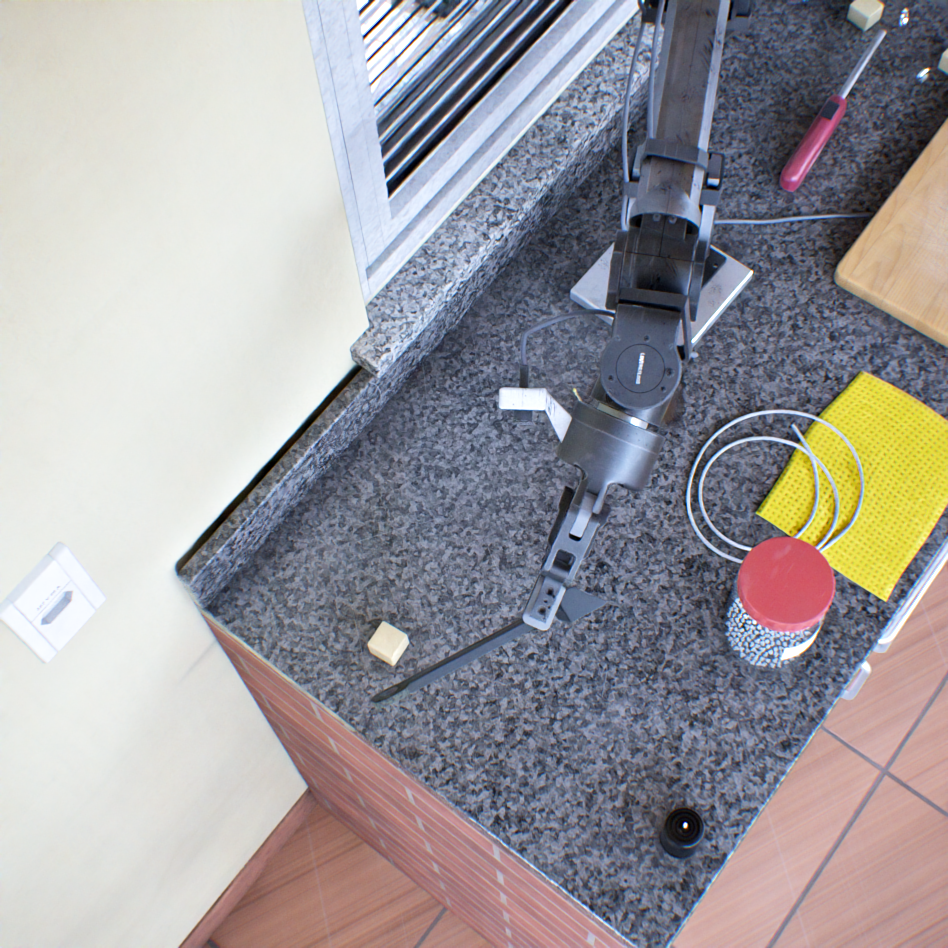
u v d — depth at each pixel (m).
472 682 1.379
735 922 2.138
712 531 1.436
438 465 1.478
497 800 1.330
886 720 2.257
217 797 1.853
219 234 1.116
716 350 1.523
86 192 0.955
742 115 1.652
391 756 1.353
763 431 1.480
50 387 1.045
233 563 1.414
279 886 2.186
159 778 1.650
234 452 1.346
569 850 1.309
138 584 1.335
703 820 1.315
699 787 1.328
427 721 1.365
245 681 1.643
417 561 1.434
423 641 1.399
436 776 1.342
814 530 1.430
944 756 2.231
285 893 2.181
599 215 1.601
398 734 1.360
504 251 1.542
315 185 1.195
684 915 1.281
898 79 1.665
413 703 1.373
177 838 1.814
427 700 1.373
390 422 1.502
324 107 1.180
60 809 1.472
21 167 0.889
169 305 1.114
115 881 1.718
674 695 1.366
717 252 1.549
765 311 1.541
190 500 1.326
